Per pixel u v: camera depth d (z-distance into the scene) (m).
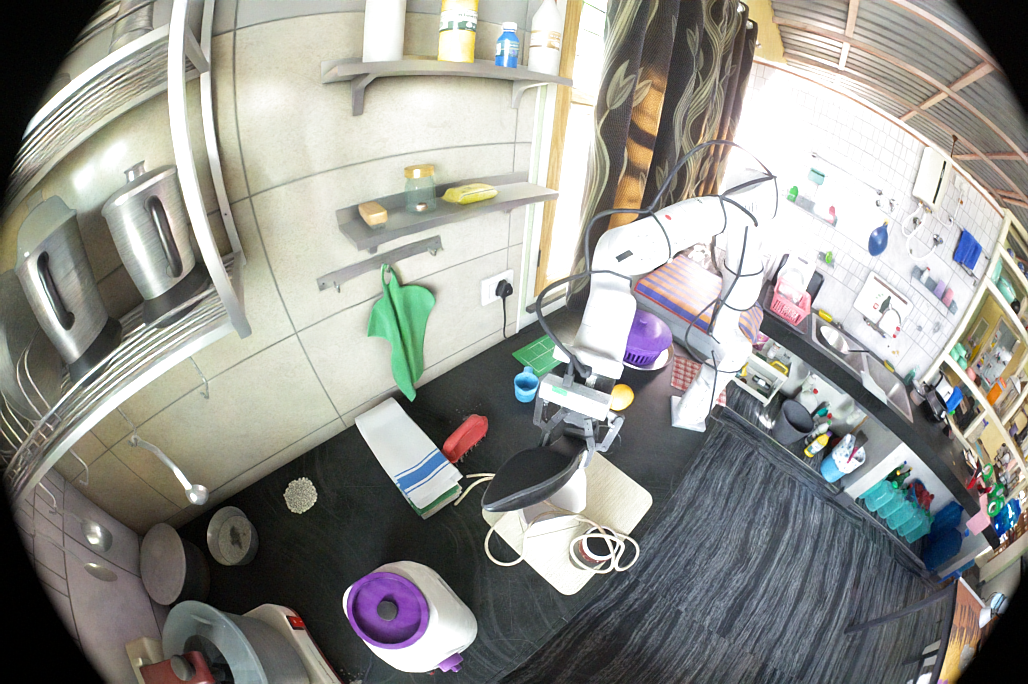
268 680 0.153
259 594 0.387
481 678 0.375
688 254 1.936
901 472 1.228
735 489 1.522
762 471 1.605
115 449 0.229
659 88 0.752
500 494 0.362
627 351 1.049
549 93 0.659
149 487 0.316
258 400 0.535
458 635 0.370
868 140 0.870
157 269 0.187
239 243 0.366
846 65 1.360
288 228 0.436
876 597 0.694
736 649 0.804
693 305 1.228
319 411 0.687
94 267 0.142
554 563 0.587
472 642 0.437
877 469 1.087
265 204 0.380
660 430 0.883
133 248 0.146
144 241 0.157
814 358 1.315
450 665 0.339
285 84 0.283
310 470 0.671
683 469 0.783
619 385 0.921
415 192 0.590
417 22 0.352
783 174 1.452
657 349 1.009
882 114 0.688
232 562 0.396
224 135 0.258
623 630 0.976
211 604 0.301
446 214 0.553
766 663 0.687
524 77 0.468
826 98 0.945
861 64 1.115
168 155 0.194
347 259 0.562
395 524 0.616
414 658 0.306
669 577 1.164
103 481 0.186
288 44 0.238
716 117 1.121
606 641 0.939
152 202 0.135
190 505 0.431
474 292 0.891
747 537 1.283
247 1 0.127
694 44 0.704
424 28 0.369
